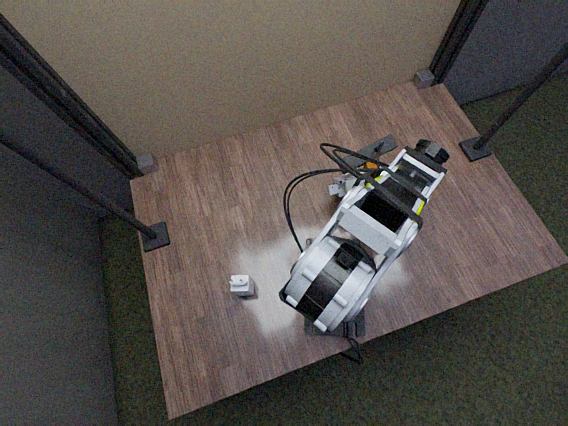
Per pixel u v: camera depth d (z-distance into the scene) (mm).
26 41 482
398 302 675
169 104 686
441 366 1295
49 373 1002
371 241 289
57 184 1269
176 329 667
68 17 476
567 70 1869
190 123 759
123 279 1471
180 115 725
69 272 1251
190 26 550
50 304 1099
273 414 1246
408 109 873
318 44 680
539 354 1302
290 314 672
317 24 634
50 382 995
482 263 703
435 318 1367
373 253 718
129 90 622
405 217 360
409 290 684
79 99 592
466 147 807
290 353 642
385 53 775
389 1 645
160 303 688
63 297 1172
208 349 650
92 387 1170
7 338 900
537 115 1765
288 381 1289
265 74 703
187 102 698
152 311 682
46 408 951
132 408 1268
